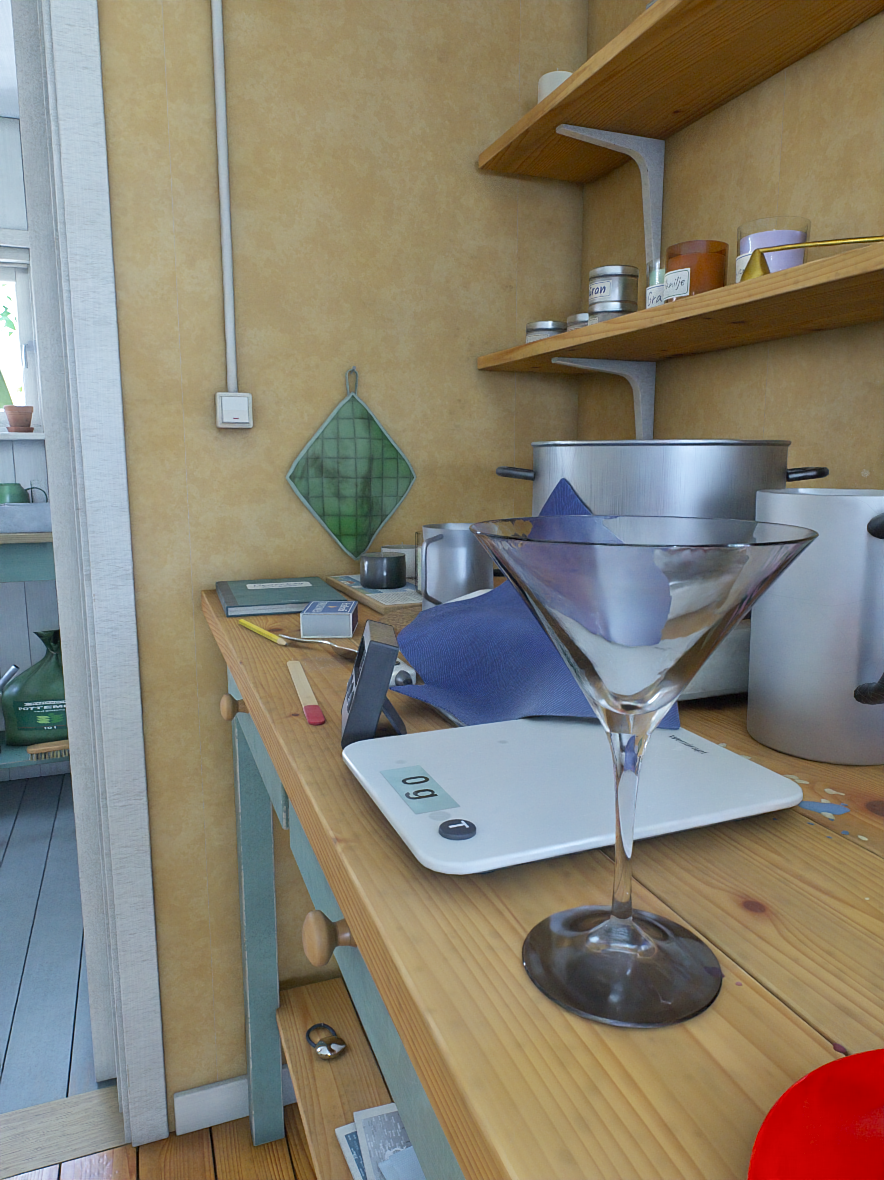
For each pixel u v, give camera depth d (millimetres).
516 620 643
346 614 913
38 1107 1380
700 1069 259
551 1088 252
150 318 1137
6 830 2406
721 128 1029
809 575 505
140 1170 1260
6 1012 1617
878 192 823
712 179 1049
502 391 1343
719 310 768
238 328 1181
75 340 1098
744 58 901
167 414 1164
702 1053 266
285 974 1361
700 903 356
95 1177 1248
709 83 962
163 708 1224
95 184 1078
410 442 1299
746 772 457
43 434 2579
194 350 1164
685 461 613
